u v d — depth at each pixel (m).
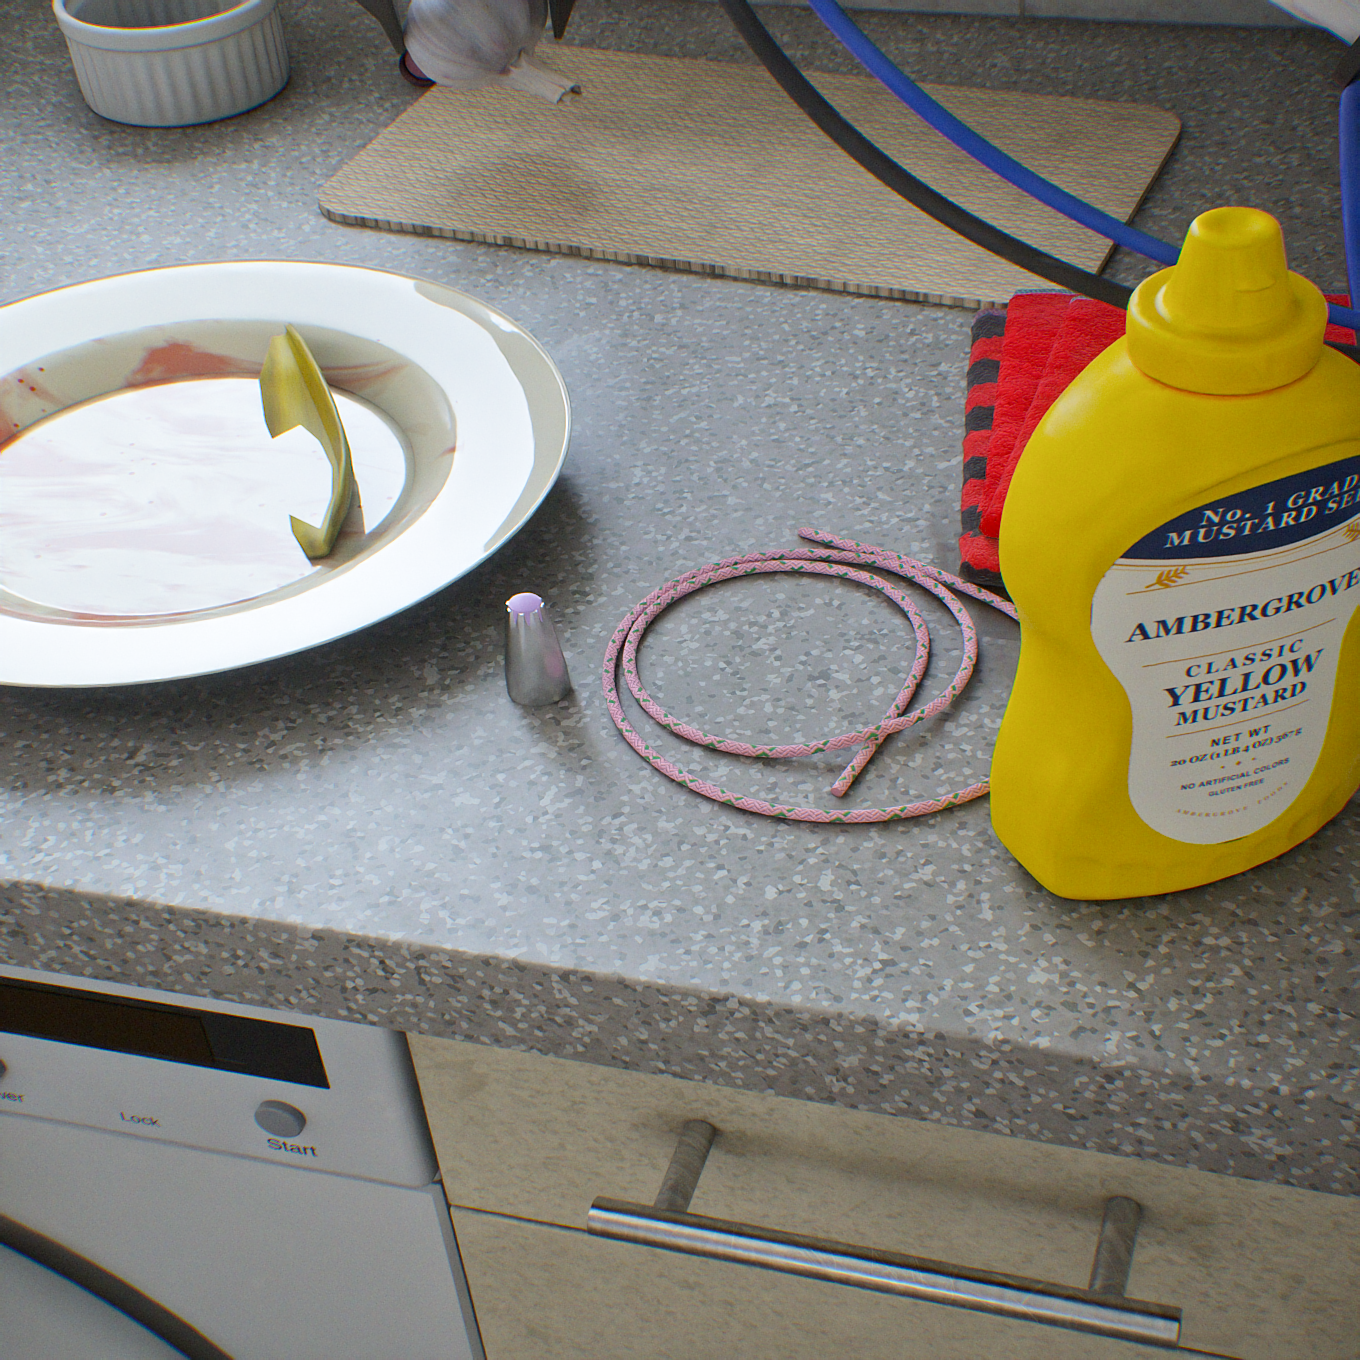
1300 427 0.507
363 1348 0.865
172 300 0.837
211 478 0.773
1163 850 0.587
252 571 0.731
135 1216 0.843
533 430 0.753
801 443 0.775
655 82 0.983
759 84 0.974
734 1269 0.743
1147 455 0.510
